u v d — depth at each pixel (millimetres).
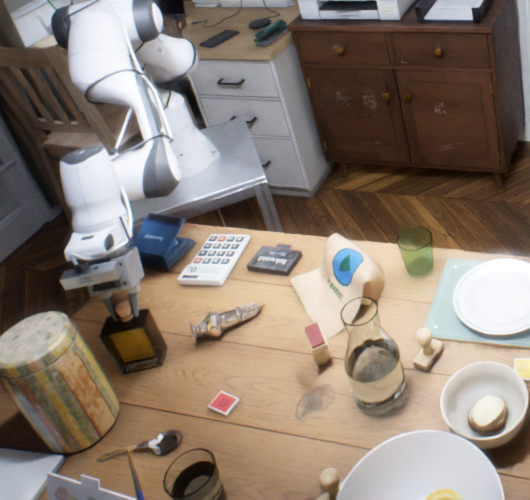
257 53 2570
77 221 1183
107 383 1186
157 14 1493
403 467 1015
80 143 2688
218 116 2817
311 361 1272
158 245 1539
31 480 1106
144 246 1546
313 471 1082
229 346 1325
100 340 1374
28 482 1104
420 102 2681
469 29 2447
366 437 1124
